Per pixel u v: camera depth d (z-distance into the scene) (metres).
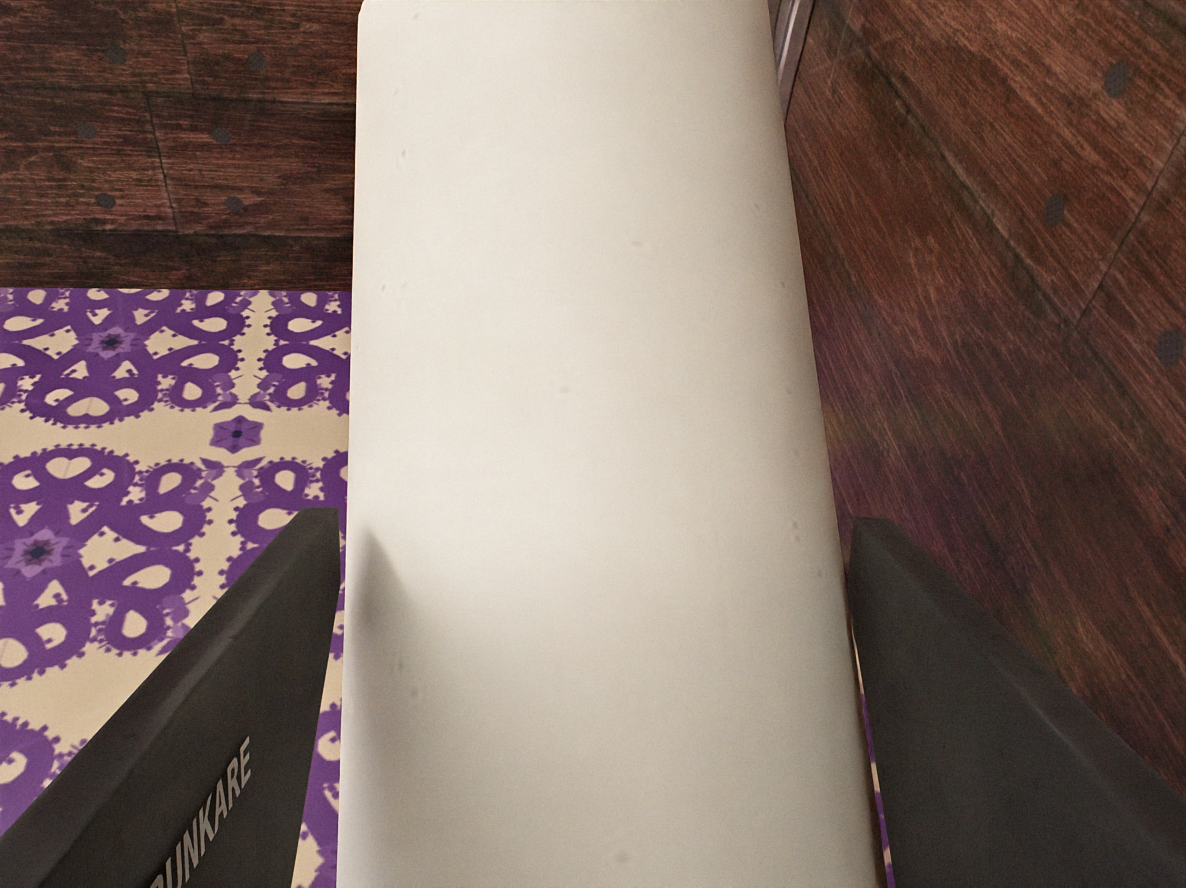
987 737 0.088
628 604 0.112
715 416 0.123
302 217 0.421
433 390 0.126
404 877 0.111
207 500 0.354
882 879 0.122
